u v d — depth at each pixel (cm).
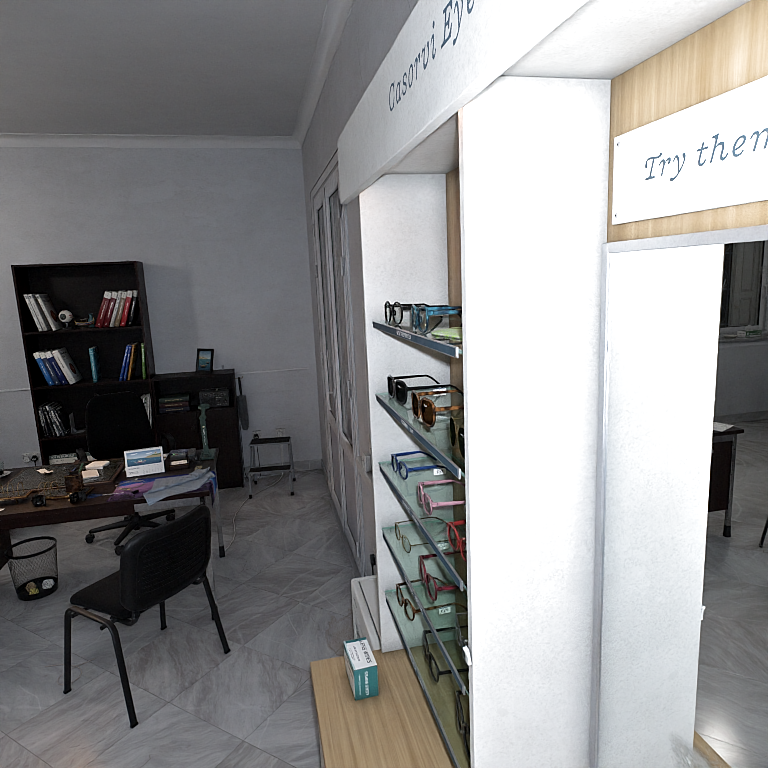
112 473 334.7
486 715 87.9
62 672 280.4
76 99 382.8
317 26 288.4
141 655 290.8
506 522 83.1
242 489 519.6
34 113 408.9
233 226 513.2
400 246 141.0
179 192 498.8
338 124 312.3
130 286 499.7
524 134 74.1
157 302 509.7
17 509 289.5
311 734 235.5
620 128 74.5
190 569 261.6
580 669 90.5
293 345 542.6
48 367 472.6
